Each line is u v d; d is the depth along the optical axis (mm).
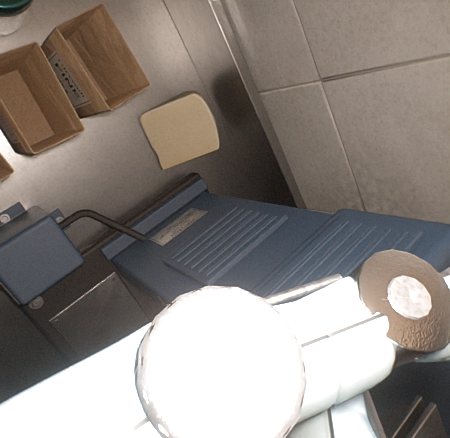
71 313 523
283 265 345
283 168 605
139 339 56
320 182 583
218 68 570
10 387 529
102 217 523
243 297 59
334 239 335
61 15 504
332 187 570
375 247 303
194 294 57
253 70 548
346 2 388
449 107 373
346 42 414
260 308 58
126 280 529
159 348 52
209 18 520
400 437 245
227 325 55
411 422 250
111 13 536
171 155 590
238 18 511
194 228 504
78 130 410
